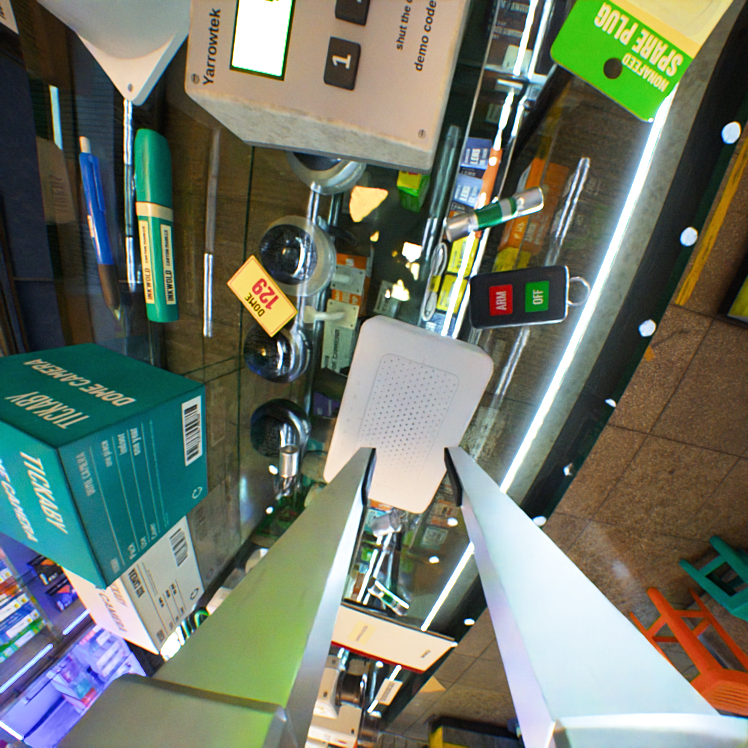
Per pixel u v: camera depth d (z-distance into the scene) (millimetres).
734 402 989
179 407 179
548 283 133
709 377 978
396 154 119
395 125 107
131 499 155
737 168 757
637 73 107
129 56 131
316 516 69
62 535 132
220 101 101
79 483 120
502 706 2057
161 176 147
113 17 110
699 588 1325
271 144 135
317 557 55
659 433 1082
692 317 925
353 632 274
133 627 221
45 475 114
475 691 2006
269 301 171
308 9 90
